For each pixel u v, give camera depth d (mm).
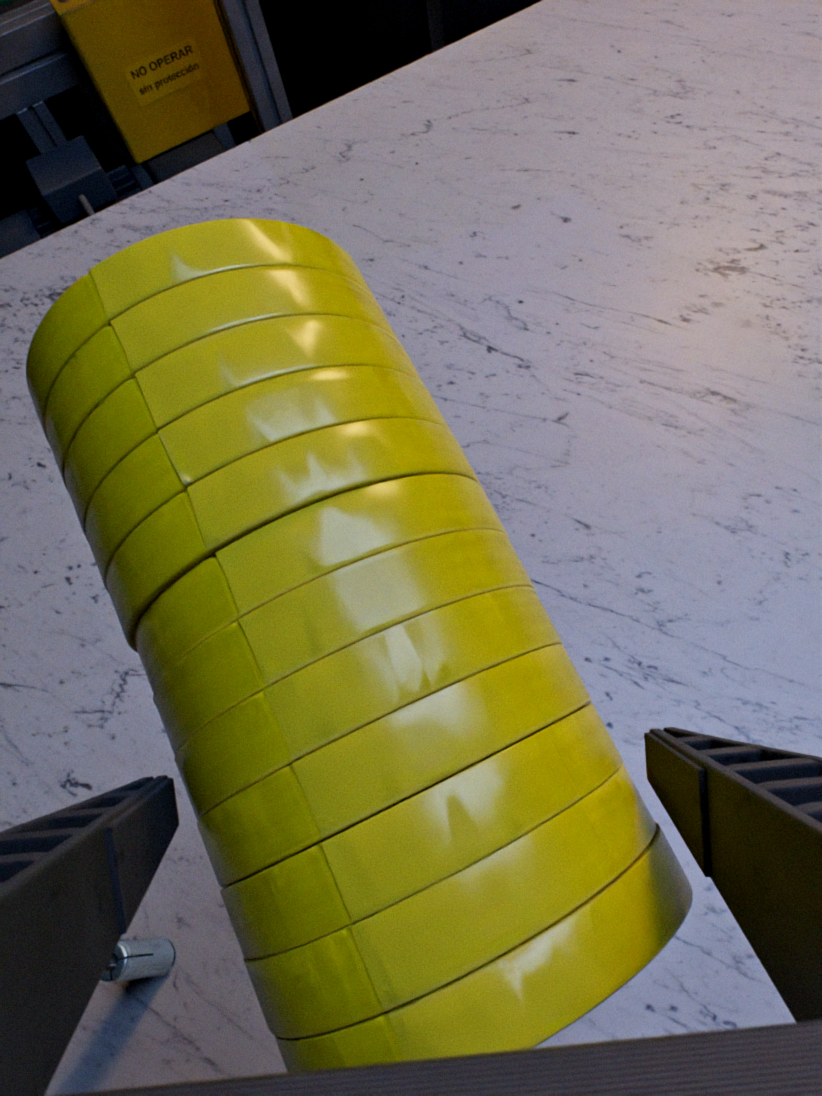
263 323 120
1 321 577
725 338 483
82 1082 341
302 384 117
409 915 94
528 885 96
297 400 116
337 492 111
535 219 553
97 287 122
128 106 959
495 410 480
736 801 90
